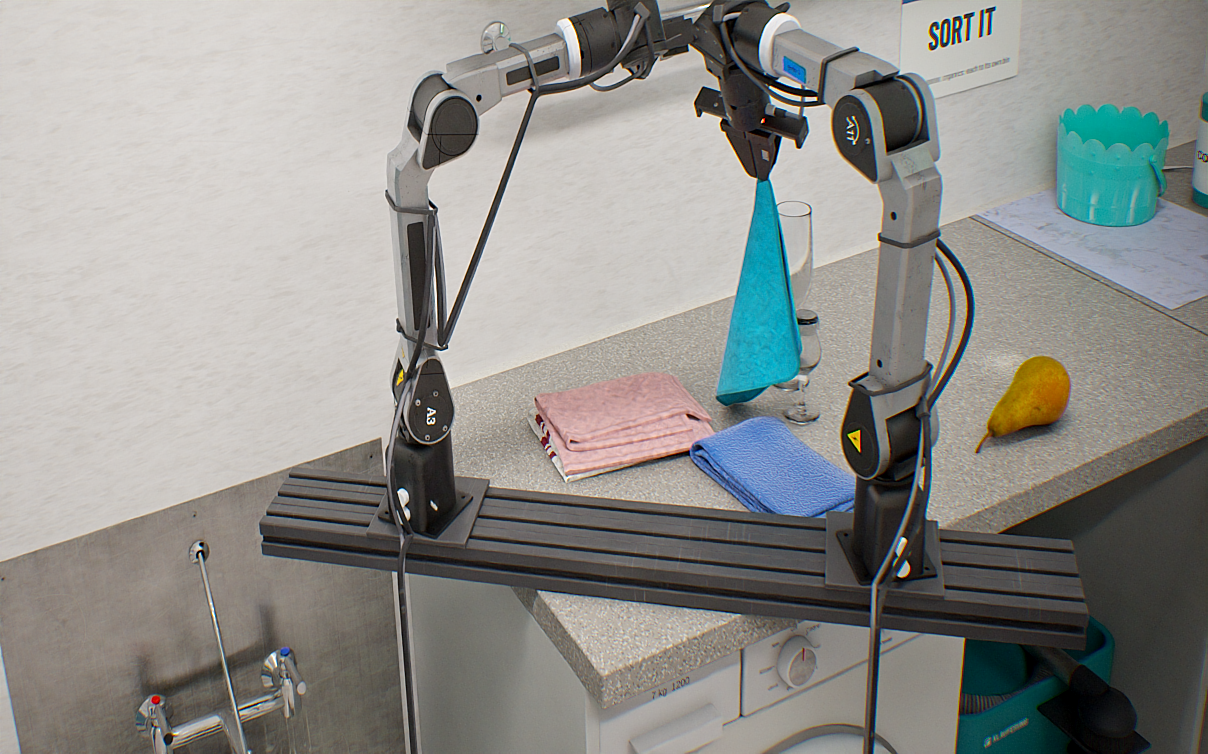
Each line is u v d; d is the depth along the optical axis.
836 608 1.472
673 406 1.843
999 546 1.497
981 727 1.989
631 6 1.531
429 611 2.007
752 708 1.651
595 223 2.061
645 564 1.533
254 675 2.024
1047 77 2.361
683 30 1.678
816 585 1.469
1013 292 2.093
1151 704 2.098
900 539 1.429
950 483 1.678
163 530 1.905
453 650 1.928
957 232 2.300
